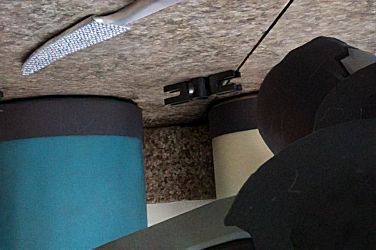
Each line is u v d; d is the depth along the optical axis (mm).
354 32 267
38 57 255
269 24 245
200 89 332
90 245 345
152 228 51
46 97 357
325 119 91
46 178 346
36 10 207
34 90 338
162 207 525
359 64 99
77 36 232
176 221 50
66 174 347
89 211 349
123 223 362
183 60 293
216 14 226
